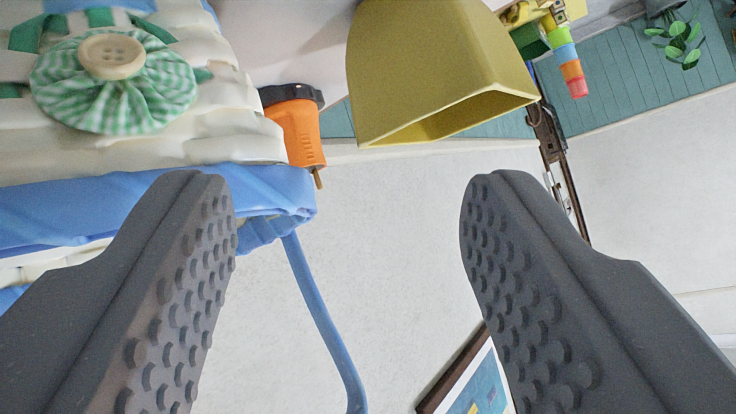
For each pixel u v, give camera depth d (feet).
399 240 2.299
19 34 0.288
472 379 2.532
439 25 0.529
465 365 2.427
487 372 2.743
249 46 0.707
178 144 0.321
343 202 1.979
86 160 0.268
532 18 4.163
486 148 4.018
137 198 0.267
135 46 0.300
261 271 1.472
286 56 0.804
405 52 0.578
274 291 1.495
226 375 1.231
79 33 0.326
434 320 2.381
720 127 7.885
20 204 0.217
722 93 7.734
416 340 2.172
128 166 0.283
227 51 0.415
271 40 0.714
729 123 7.761
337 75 1.010
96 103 0.272
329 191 1.915
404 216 2.414
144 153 0.297
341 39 0.808
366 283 1.956
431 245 2.593
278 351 1.429
